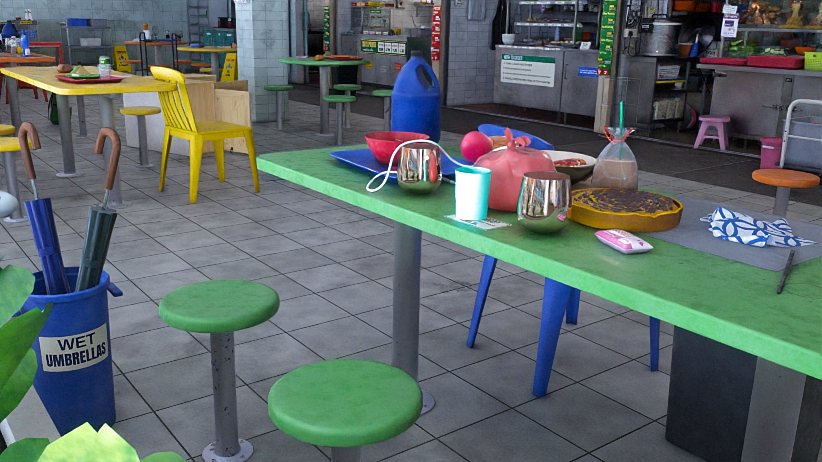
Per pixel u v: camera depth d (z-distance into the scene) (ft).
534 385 7.788
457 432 7.048
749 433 4.424
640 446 6.881
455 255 12.357
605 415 7.412
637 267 4.106
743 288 3.813
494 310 10.042
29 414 4.050
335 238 13.163
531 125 28.108
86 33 48.259
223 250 12.355
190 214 14.538
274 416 4.482
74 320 6.443
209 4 49.038
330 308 9.988
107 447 1.636
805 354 3.110
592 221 4.851
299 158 7.060
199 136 15.278
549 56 28.819
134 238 12.908
